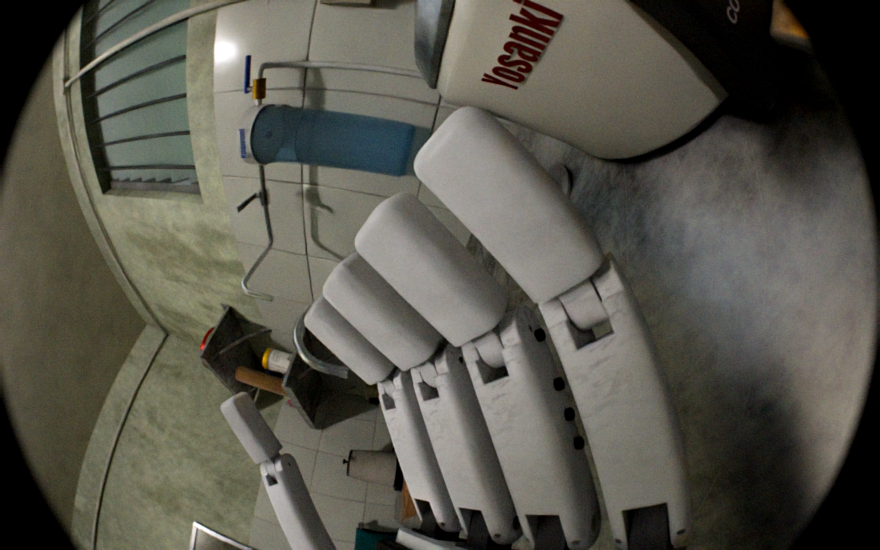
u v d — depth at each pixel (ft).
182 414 2.746
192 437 2.582
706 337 0.244
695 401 0.233
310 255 2.079
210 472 2.349
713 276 0.247
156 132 1.362
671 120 0.252
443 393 0.184
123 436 1.848
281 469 0.250
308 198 1.715
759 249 0.167
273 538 2.034
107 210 1.580
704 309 0.257
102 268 2.139
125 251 2.067
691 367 0.259
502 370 0.176
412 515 1.742
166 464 2.041
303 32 0.937
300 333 1.779
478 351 0.171
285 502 0.223
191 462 2.300
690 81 0.177
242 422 0.251
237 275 2.301
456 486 0.168
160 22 0.506
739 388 0.167
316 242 1.985
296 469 0.270
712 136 0.228
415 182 1.637
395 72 1.131
